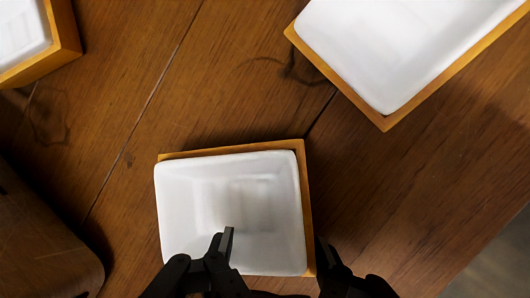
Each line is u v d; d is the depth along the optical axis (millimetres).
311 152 213
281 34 218
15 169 324
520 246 898
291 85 217
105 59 275
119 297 280
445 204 186
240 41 229
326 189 211
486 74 176
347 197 206
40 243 244
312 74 211
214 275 132
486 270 930
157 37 255
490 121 177
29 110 313
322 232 213
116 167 275
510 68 172
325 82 208
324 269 165
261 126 226
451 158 184
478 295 940
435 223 188
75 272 240
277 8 218
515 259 904
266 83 223
